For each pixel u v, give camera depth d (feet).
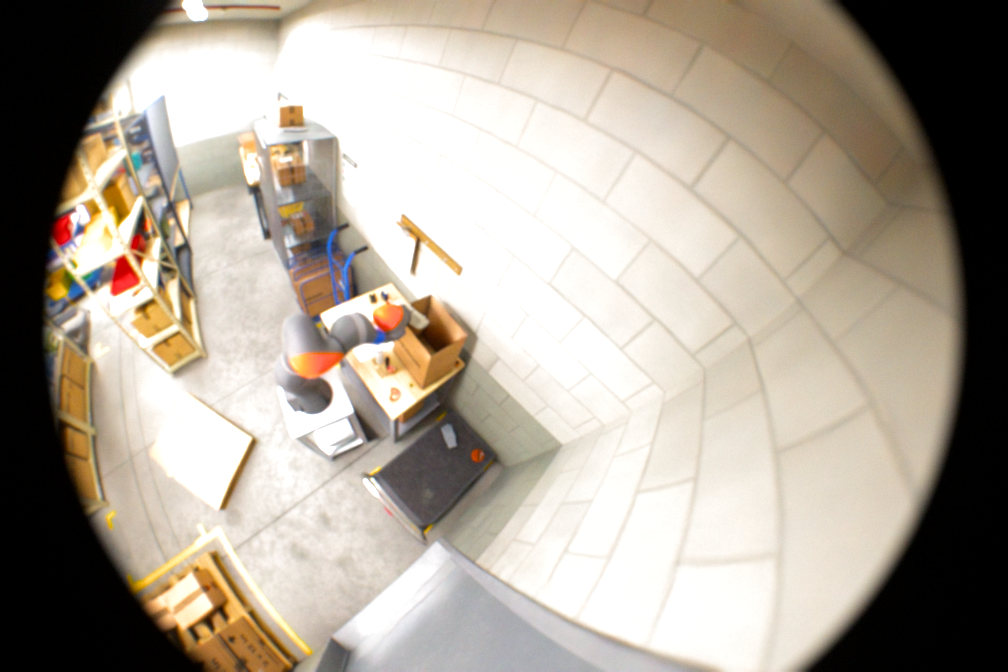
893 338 0.481
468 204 3.679
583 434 4.325
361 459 5.784
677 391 2.710
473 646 1.691
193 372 4.543
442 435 6.564
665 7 1.086
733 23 0.844
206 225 7.436
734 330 2.129
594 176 2.433
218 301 6.147
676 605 0.719
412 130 3.650
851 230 0.989
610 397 3.595
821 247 1.255
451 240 4.261
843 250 1.102
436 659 1.657
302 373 2.121
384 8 2.553
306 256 7.960
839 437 0.607
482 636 1.811
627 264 2.655
